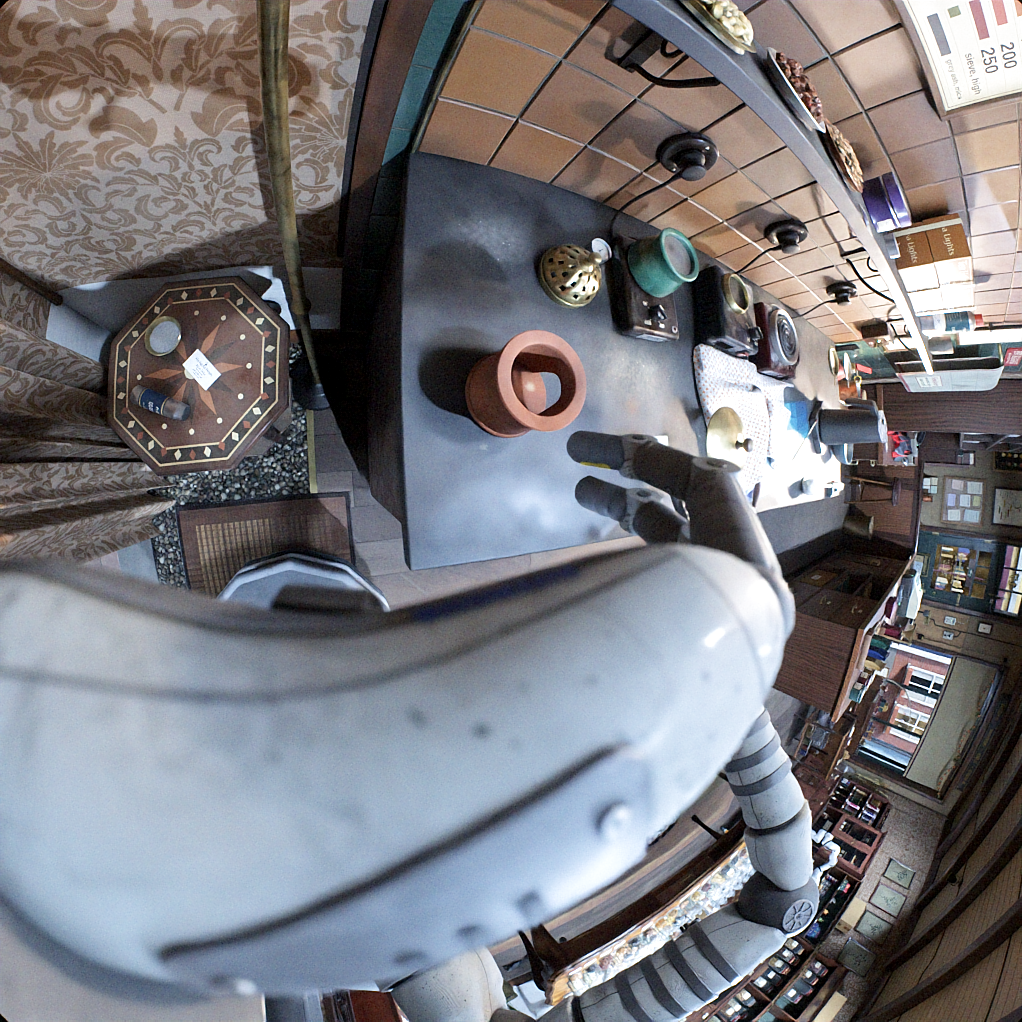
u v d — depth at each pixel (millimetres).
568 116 294
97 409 519
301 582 918
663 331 509
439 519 429
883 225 252
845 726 3060
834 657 1714
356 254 606
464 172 381
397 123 302
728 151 311
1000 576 2298
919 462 2682
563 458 494
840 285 573
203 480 976
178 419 515
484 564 1448
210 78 154
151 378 483
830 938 1614
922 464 2640
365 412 1190
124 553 850
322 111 259
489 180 397
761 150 291
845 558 2904
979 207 184
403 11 146
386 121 292
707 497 86
